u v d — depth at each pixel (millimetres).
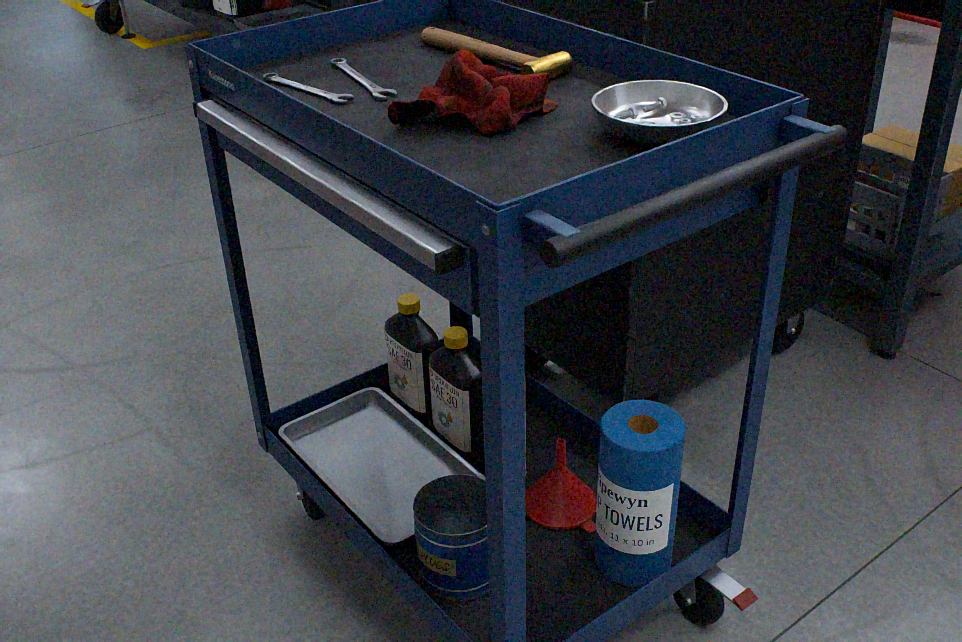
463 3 1577
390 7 1548
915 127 3309
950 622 1538
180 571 1683
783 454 1899
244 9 3557
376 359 2216
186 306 2436
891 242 2169
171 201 2962
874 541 1695
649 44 1440
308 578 1663
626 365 1739
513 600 1173
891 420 1977
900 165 2254
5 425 2043
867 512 1756
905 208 1983
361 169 1080
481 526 1504
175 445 1975
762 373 1321
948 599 1578
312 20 1474
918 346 2197
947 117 1853
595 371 1817
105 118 3600
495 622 1207
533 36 1468
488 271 938
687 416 2009
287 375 2172
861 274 2135
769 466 1871
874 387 2073
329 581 1656
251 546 1730
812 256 1986
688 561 1422
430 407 1784
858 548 1682
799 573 1639
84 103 3751
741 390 2079
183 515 1801
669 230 1121
